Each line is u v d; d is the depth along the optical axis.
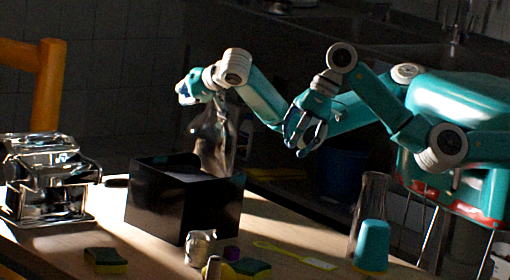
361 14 6.675
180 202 3.247
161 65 7.594
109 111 7.448
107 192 3.592
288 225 3.541
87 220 3.342
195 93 3.446
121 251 3.186
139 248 3.222
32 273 3.201
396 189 6.104
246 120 6.579
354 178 6.314
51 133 3.416
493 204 3.363
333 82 3.138
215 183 3.295
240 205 3.376
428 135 3.134
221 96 3.456
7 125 7.049
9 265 3.266
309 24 6.413
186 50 6.672
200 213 3.287
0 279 5.319
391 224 5.986
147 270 3.092
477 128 3.388
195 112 7.634
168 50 7.598
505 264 5.495
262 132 7.177
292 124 3.524
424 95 3.535
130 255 3.169
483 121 3.372
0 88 6.962
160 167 3.378
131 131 7.583
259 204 3.677
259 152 6.806
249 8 6.418
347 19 6.568
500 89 3.478
